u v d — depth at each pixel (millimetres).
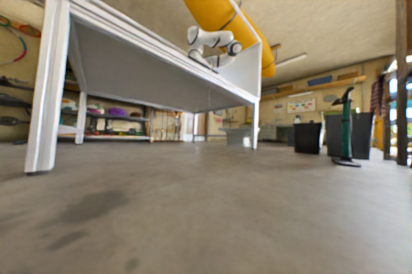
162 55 654
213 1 1425
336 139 1040
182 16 1929
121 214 213
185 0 1447
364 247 164
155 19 1996
